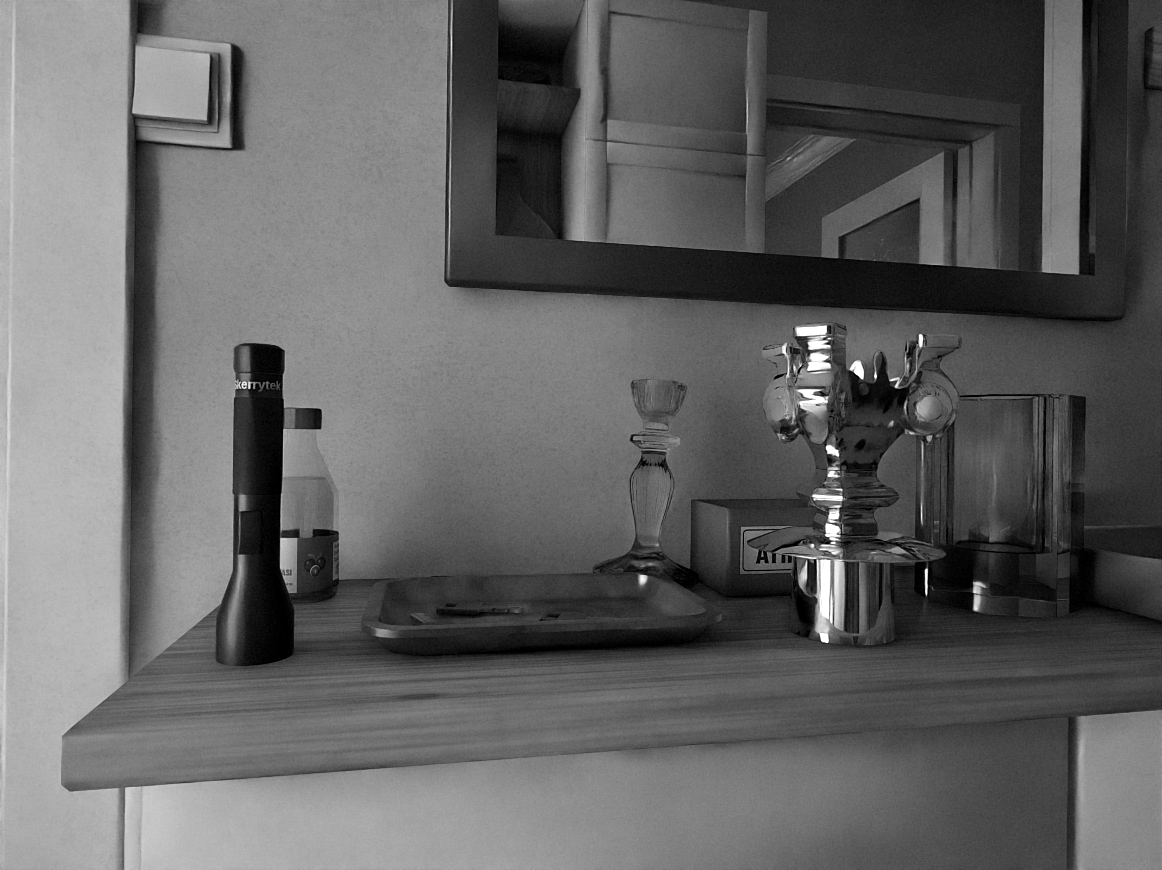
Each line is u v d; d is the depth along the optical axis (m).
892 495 0.435
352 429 0.600
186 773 0.295
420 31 0.611
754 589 0.547
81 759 0.288
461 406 0.618
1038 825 0.391
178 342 0.574
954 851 0.381
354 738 0.308
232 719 0.301
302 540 0.502
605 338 0.642
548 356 0.632
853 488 0.427
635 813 0.346
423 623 0.431
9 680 0.539
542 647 0.400
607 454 0.643
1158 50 0.744
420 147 0.611
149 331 0.570
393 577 0.607
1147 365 0.758
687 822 0.351
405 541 0.609
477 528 0.620
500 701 0.325
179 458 0.574
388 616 0.441
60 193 0.545
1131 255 0.753
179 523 0.574
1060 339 0.736
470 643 0.389
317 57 0.594
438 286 0.614
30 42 0.541
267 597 0.377
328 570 0.515
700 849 0.353
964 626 0.468
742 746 0.357
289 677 0.353
